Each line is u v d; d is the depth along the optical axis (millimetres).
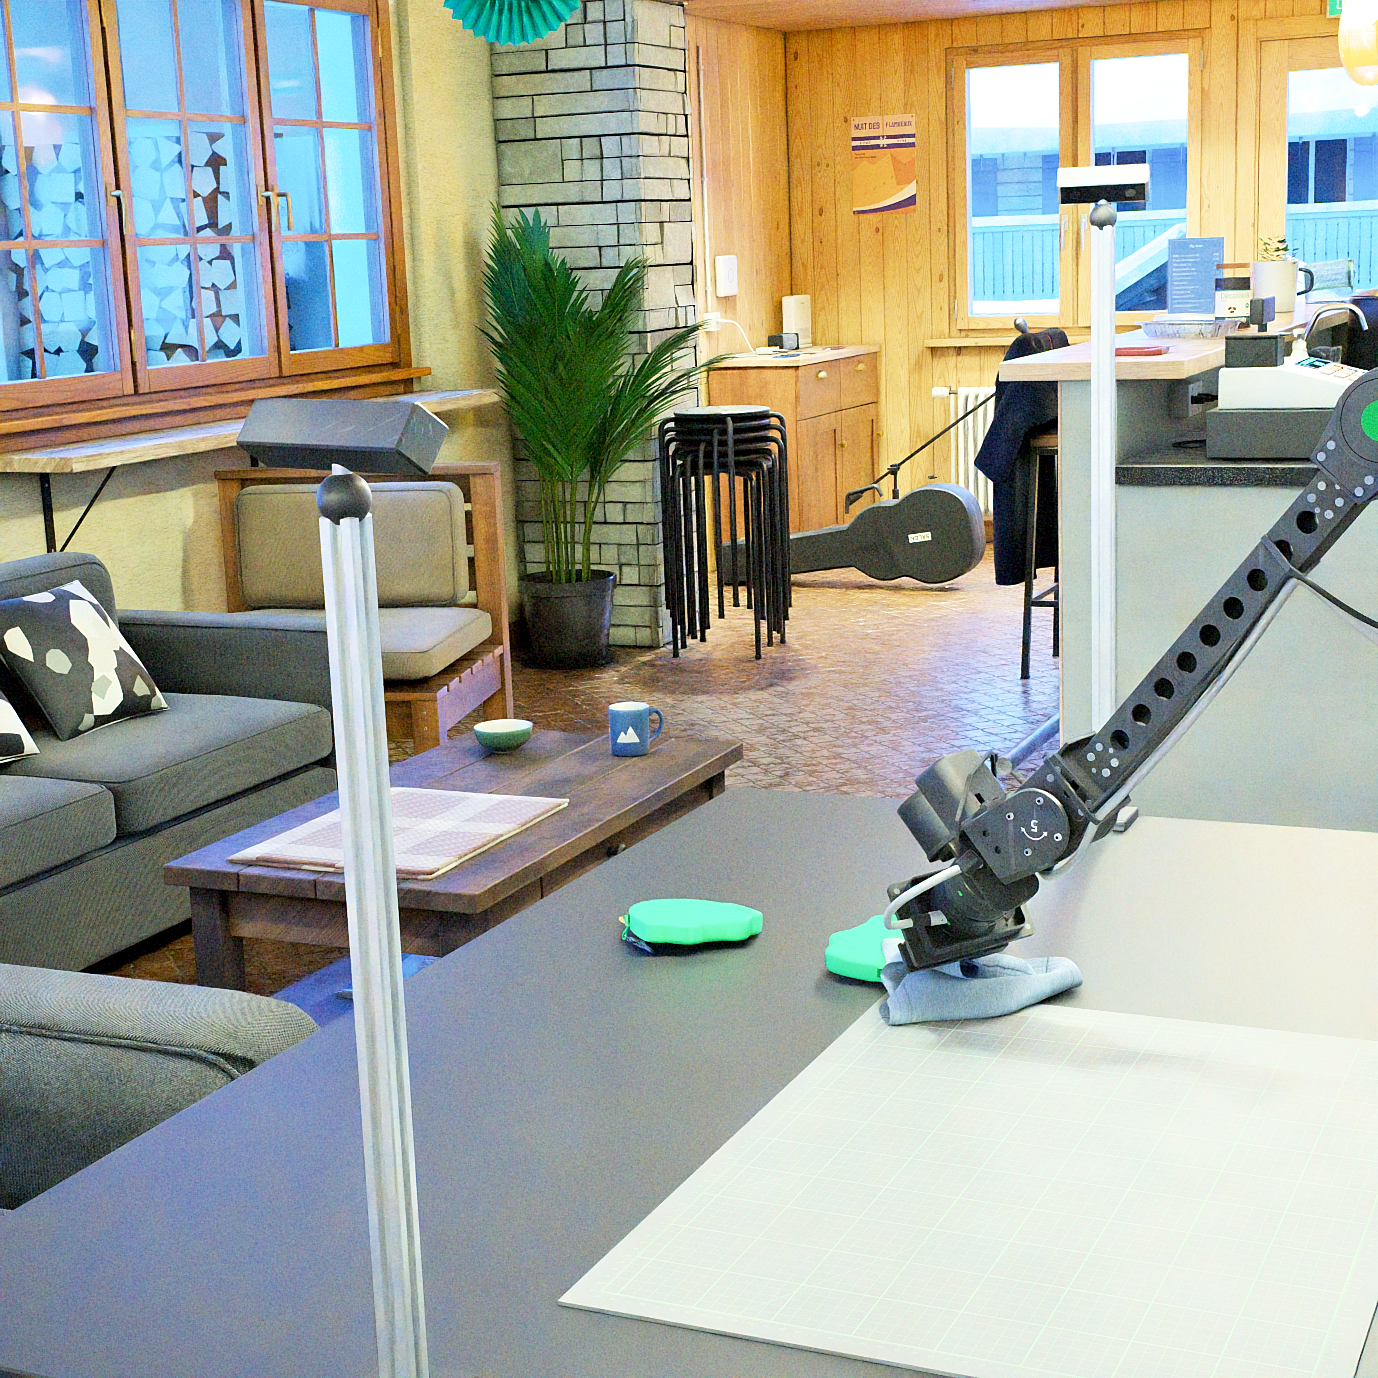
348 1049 1799
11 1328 1353
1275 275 6671
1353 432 1448
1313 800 4789
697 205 9395
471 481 6190
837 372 9799
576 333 7111
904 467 10363
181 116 6234
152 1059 1983
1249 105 9425
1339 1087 1634
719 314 9542
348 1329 1333
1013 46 9802
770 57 10051
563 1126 1624
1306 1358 1251
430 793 4125
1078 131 9741
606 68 7605
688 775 4250
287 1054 1794
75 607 4919
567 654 7598
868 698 6930
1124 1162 1518
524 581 7593
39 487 5788
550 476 7476
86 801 4333
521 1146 1592
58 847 4257
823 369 9640
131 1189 1547
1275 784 4815
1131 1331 1288
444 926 3585
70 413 5770
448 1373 1252
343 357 6993
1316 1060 1687
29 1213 1515
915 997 1804
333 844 3803
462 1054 1777
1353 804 4757
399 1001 1191
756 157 9956
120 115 5963
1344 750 4742
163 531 6265
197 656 5262
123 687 4886
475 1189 1522
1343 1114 1585
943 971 1826
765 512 7568
